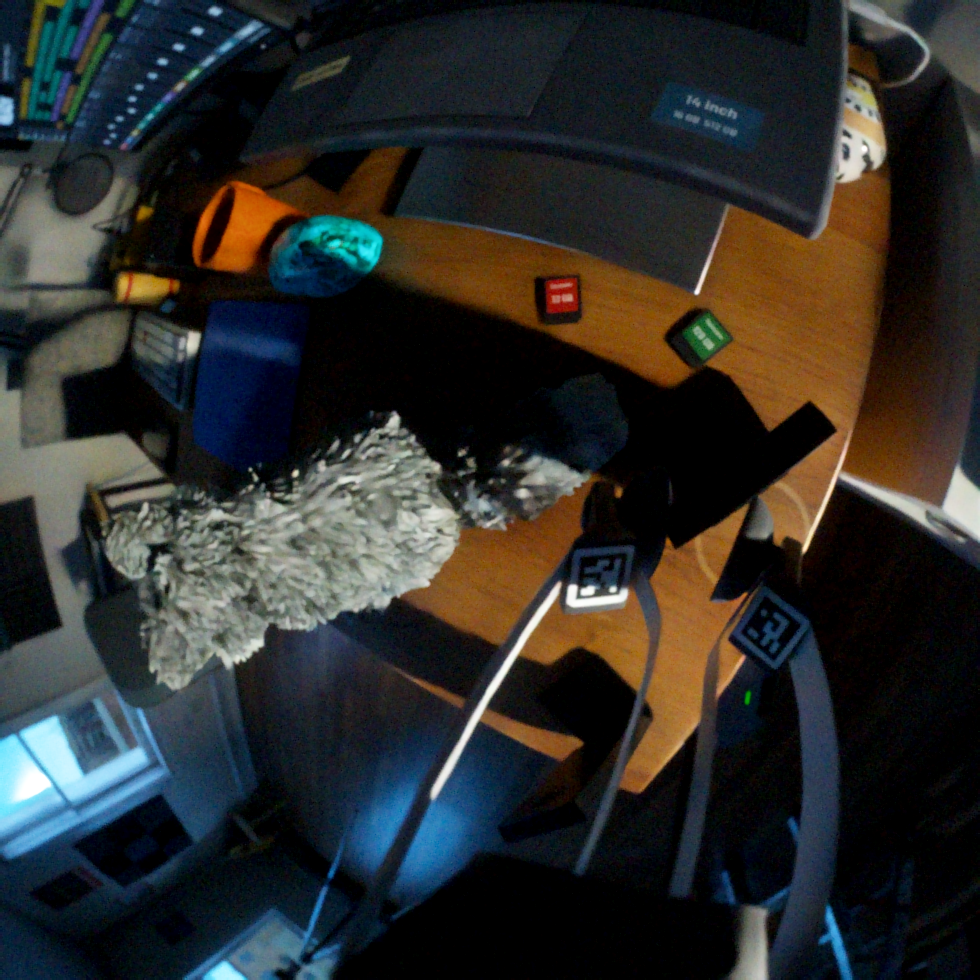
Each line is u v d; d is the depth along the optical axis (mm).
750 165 80
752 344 203
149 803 1458
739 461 116
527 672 305
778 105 67
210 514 199
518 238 246
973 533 135
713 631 242
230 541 206
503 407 274
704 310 211
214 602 192
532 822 178
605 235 219
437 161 250
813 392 192
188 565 185
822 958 419
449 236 265
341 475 222
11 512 689
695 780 62
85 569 1081
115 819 1173
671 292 216
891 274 239
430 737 1427
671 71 78
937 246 146
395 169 271
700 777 61
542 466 227
